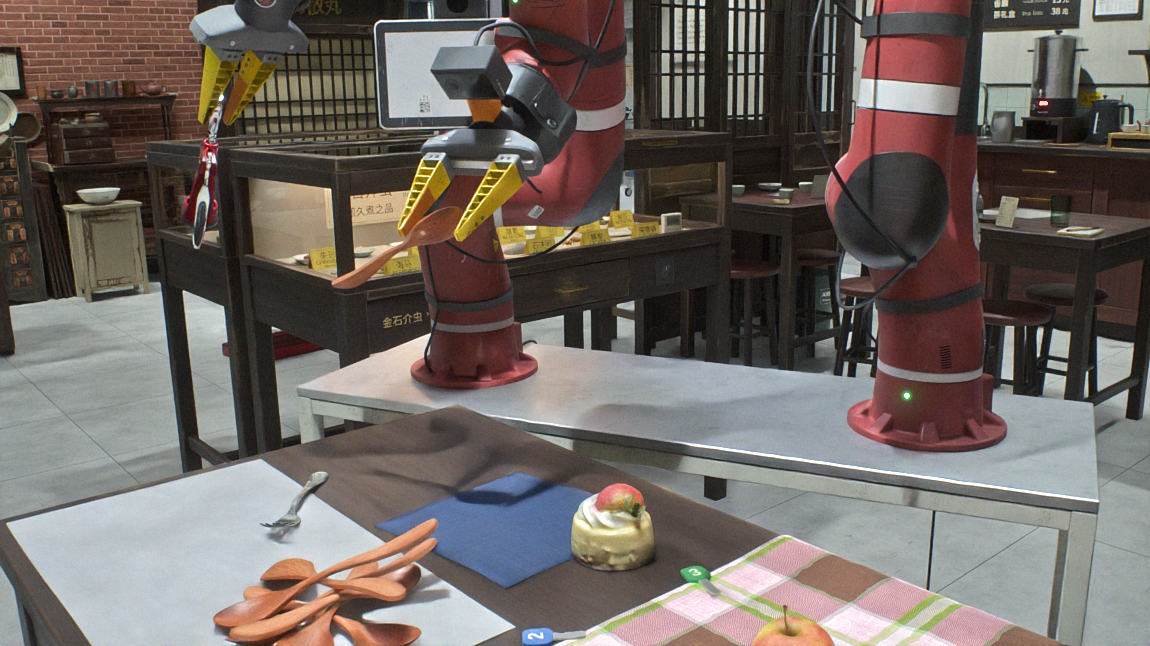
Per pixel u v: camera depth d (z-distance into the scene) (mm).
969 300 1269
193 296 6077
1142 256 3392
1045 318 3307
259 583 897
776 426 1366
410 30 1506
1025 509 1140
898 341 1296
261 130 7206
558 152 1070
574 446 1385
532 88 1049
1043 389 3909
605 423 1390
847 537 2725
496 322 1592
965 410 1287
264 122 7210
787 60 4850
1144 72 4916
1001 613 2313
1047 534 2712
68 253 6509
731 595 865
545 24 1062
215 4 6856
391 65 1518
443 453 1216
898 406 1305
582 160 1429
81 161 6063
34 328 5311
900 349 1294
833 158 5257
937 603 834
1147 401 3812
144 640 803
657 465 1335
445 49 995
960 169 1240
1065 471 1188
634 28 4236
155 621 832
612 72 1362
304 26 7163
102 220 5922
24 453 3446
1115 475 3104
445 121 1539
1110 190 4597
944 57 1028
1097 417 3644
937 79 1032
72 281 6102
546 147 1075
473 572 916
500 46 1096
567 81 1094
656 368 1654
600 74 1354
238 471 1164
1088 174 4655
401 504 1068
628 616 833
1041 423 1357
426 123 1539
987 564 2552
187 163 2647
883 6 1041
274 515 1042
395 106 1532
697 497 3010
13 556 953
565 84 1091
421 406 1483
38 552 959
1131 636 2197
